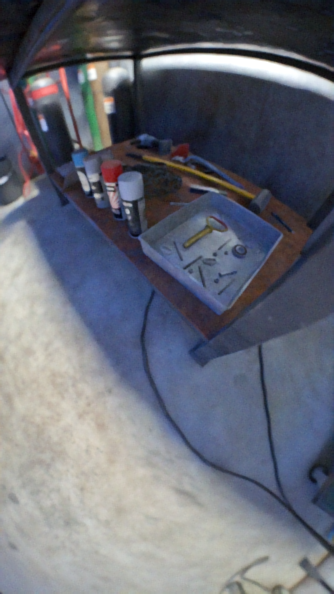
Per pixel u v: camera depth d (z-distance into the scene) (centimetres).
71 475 39.6
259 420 51.7
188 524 33.1
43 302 68.7
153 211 59.8
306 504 32.2
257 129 58.8
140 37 24.4
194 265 49.3
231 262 50.4
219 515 34.7
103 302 70.2
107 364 59.5
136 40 27.0
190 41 28.4
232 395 56.1
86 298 70.6
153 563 22.5
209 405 54.6
